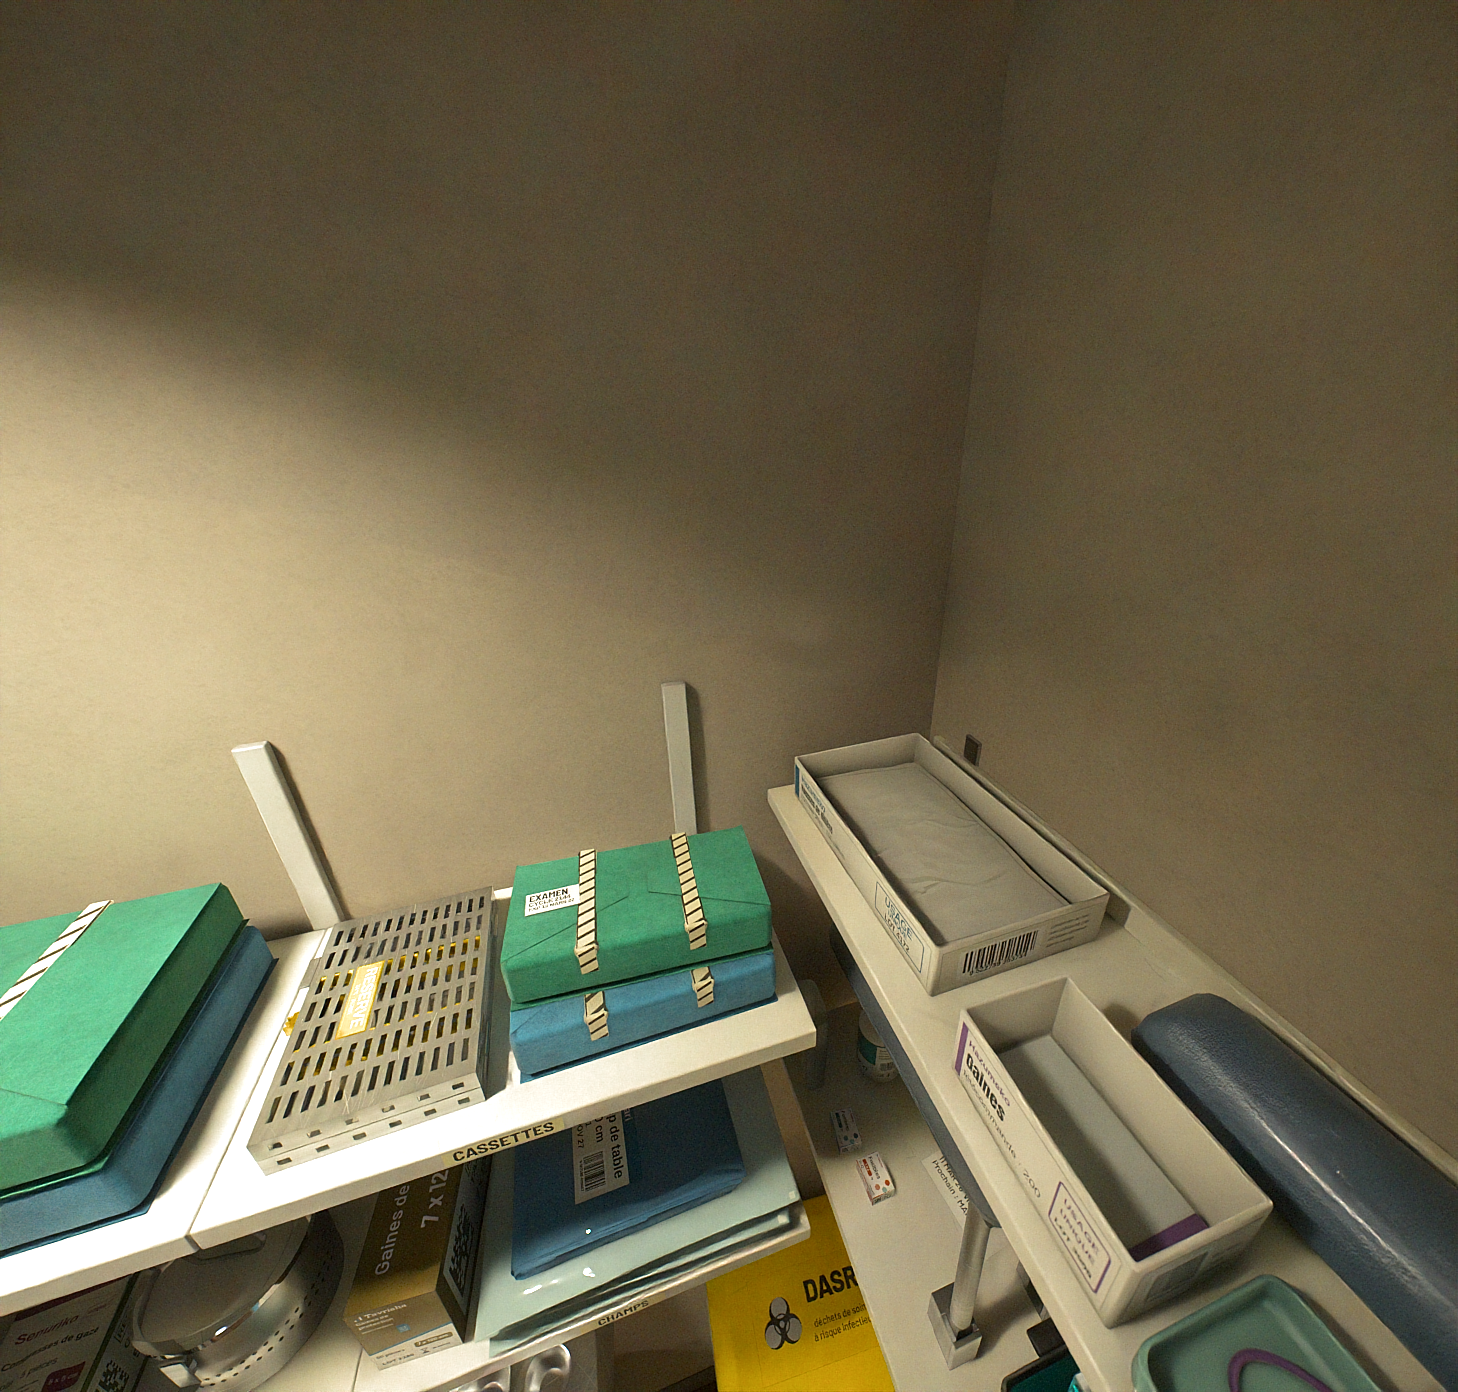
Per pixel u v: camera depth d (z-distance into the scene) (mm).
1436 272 282
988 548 618
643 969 484
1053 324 498
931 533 663
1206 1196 314
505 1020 515
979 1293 616
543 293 470
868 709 735
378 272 436
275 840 565
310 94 391
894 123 497
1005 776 645
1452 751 301
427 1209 571
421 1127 438
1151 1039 385
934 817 606
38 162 368
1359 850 345
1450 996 315
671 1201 605
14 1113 352
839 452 594
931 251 545
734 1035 498
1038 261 504
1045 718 574
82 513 439
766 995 517
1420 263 287
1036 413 530
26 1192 364
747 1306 937
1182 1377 269
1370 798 336
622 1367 1222
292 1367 552
